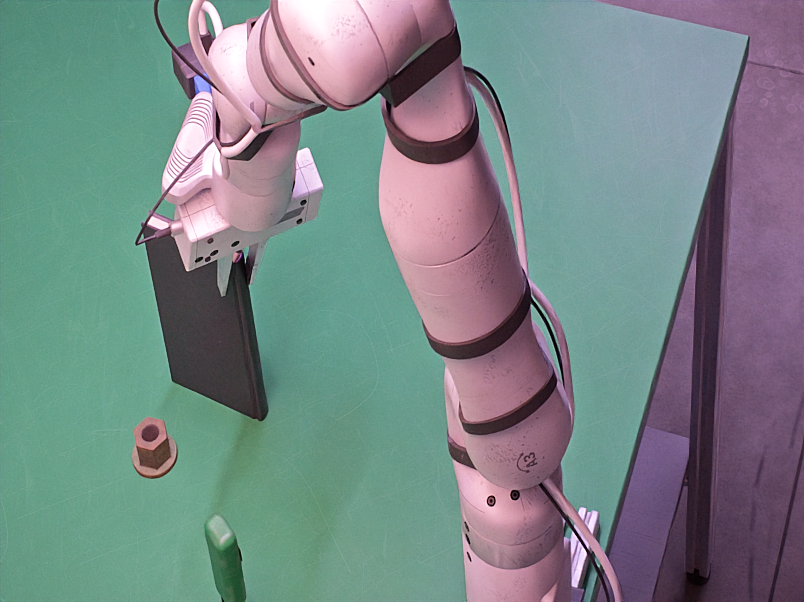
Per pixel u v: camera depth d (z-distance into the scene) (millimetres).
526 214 2352
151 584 2124
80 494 2190
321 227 2363
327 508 2159
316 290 2315
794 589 3077
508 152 1748
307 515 2156
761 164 3522
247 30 1759
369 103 2460
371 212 2370
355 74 1452
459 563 2111
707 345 2775
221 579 2041
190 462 2202
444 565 2111
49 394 2264
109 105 2489
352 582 2108
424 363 2250
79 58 2535
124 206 2401
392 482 2170
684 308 3370
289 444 2205
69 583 2132
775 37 3677
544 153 2399
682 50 2470
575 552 2087
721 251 2647
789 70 3635
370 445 2197
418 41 1479
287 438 2210
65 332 2308
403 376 2242
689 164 2374
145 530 2160
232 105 1762
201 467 2198
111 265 2355
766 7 3717
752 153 3536
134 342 2294
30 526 2173
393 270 2322
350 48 1443
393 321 2283
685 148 2387
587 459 2168
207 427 2225
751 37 3681
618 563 2845
